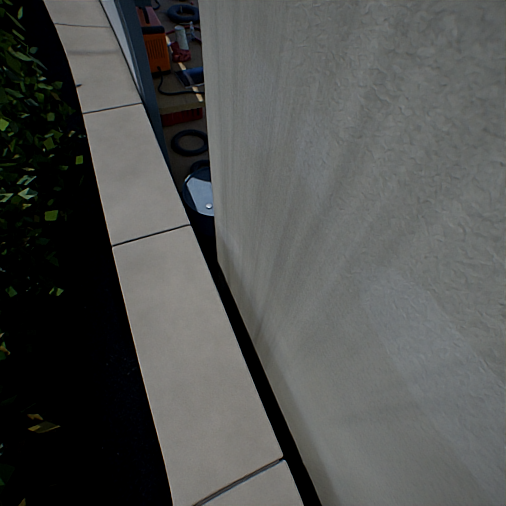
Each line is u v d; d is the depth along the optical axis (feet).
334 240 1.244
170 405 2.468
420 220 0.806
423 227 0.804
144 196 3.587
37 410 3.520
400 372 1.105
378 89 0.794
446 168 0.687
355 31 0.802
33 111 4.697
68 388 4.363
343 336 1.446
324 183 1.181
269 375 3.563
